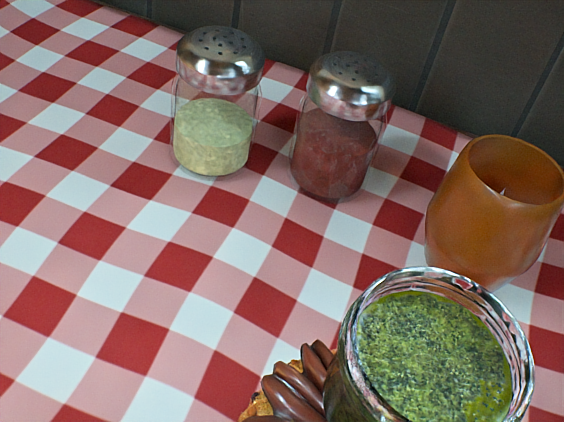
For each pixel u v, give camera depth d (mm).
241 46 423
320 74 421
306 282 422
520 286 452
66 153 472
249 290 409
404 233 471
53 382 342
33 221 420
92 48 576
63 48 569
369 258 447
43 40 573
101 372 351
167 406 344
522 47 536
